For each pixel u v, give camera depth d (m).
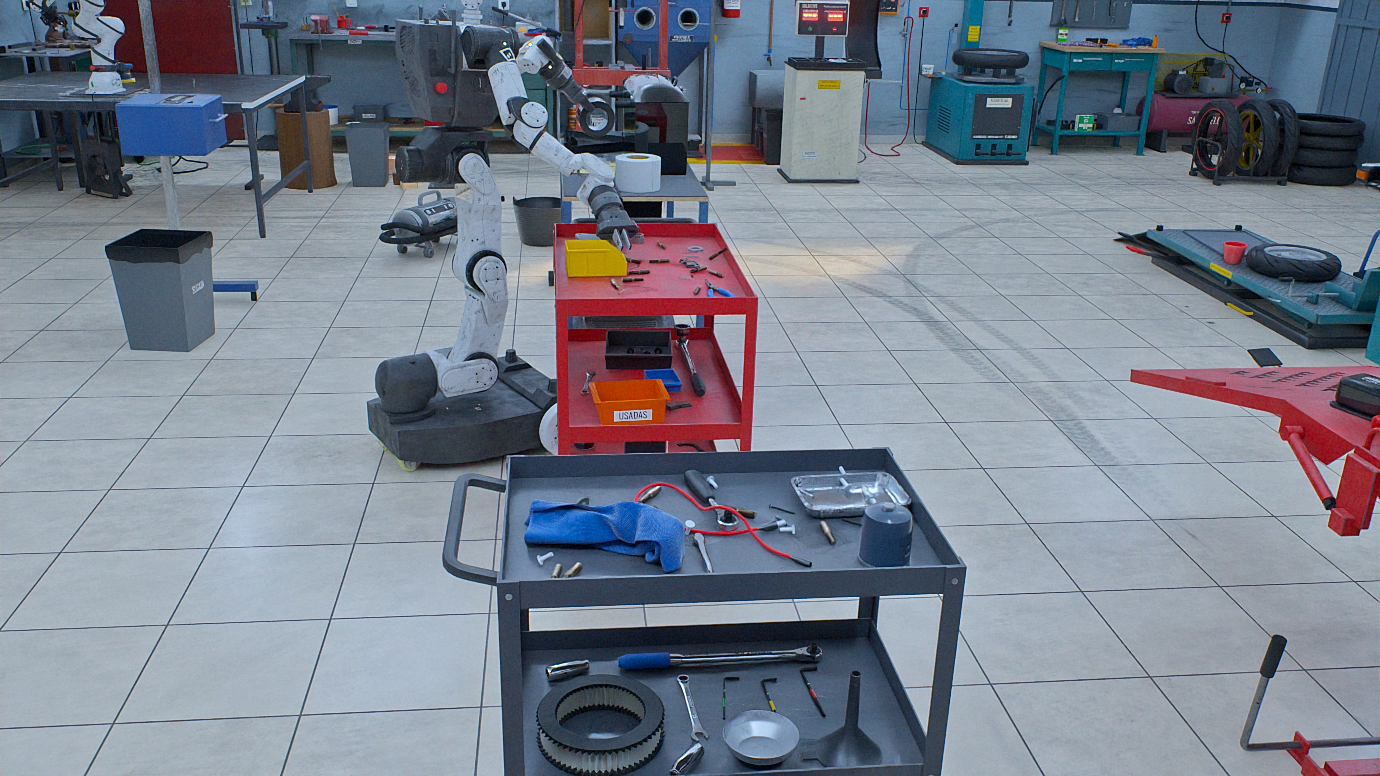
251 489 3.786
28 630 3.014
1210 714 2.803
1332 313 5.268
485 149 3.810
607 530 1.778
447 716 2.725
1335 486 4.006
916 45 10.115
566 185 4.111
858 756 1.851
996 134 9.444
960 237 7.205
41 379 4.636
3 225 6.906
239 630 3.034
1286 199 8.529
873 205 7.999
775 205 7.924
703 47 9.391
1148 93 9.949
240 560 3.365
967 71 9.517
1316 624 3.187
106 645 2.957
